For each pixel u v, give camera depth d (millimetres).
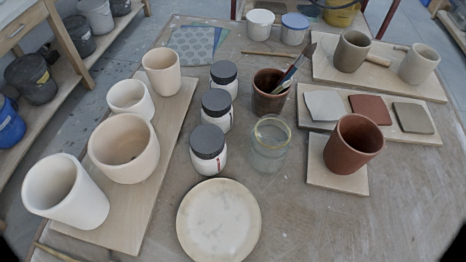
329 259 362
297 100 588
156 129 519
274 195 438
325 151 447
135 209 404
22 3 1087
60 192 359
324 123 536
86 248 364
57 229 370
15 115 1275
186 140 515
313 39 760
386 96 595
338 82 631
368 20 2635
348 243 378
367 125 416
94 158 374
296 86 629
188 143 511
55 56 1797
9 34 1064
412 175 459
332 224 401
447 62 2163
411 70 597
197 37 772
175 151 497
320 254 368
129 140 485
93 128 1591
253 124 546
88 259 353
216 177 460
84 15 1875
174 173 464
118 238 370
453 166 467
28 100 1452
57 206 274
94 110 1698
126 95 538
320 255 367
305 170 472
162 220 404
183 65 678
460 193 422
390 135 514
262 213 416
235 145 509
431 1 2868
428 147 504
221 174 465
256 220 392
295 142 516
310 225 401
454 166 467
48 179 334
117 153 466
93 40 1868
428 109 581
